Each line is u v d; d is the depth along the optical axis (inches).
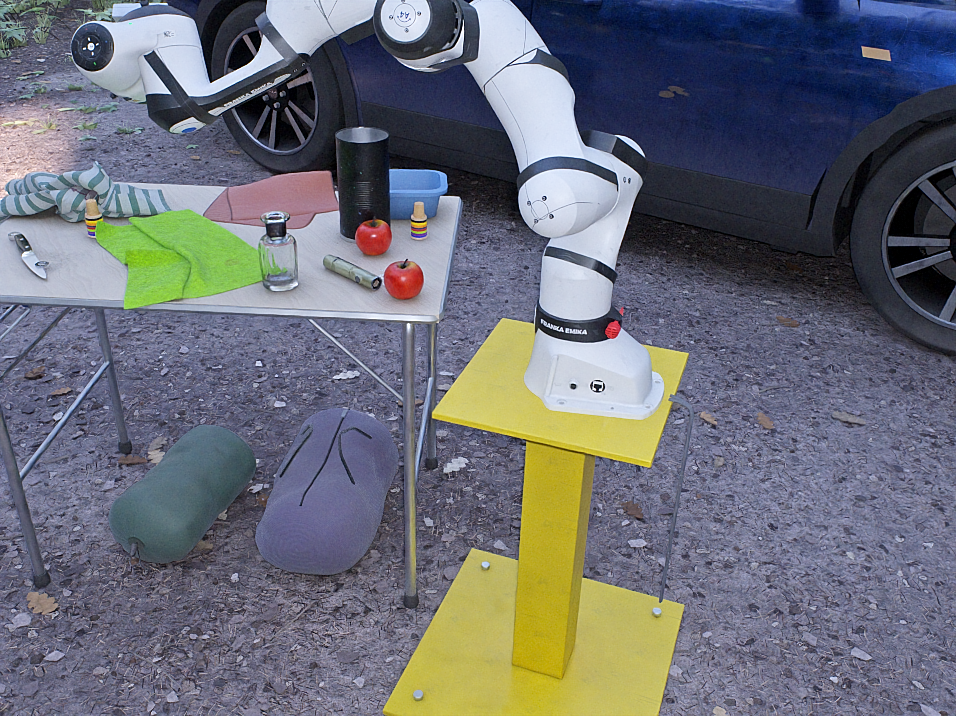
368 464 82.54
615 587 79.60
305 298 64.32
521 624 69.76
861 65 106.87
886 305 116.76
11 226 73.77
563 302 55.87
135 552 78.71
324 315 62.87
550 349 57.38
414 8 50.07
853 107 108.93
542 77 51.93
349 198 70.91
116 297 63.75
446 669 71.59
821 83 109.81
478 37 52.00
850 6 106.64
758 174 118.41
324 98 152.51
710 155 120.71
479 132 138.56
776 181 117.57
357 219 71.52
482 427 56.53
